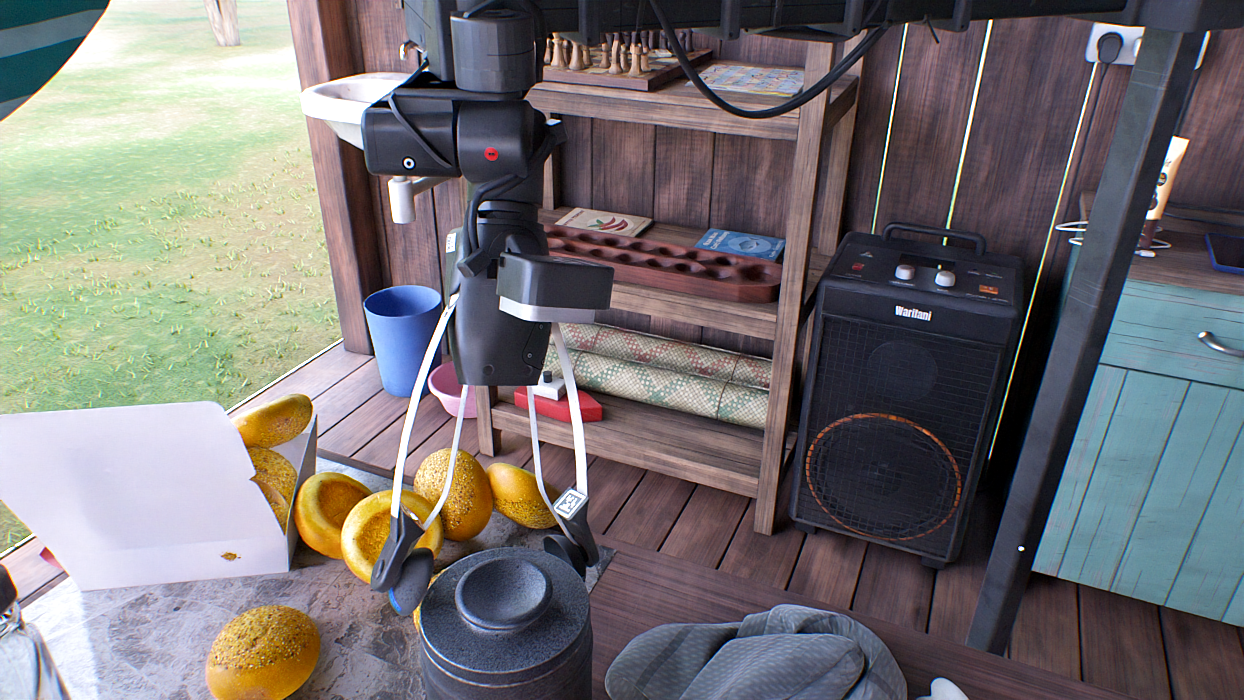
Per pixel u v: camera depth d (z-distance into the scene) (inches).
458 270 19.31
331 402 89.15
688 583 26.12
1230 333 51.13
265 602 25.15
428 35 19.07
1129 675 59.40
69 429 20.40
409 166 18.75
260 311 107.71
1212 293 50.57
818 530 72.38
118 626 24.26
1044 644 61.76
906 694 21.36
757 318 63.13
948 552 65.89
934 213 69.26
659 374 77.09
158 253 123.98
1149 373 54.09
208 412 20.70
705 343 83.55
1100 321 34.59
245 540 25.10
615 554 27.21
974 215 68.09
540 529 28.17
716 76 62.51
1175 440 55.20
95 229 132.11
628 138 77.23
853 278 60.40
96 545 24.19
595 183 80.64
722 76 62.54
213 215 137.04
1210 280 49.89
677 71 63.52
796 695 20.81
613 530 72.01
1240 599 58.14
